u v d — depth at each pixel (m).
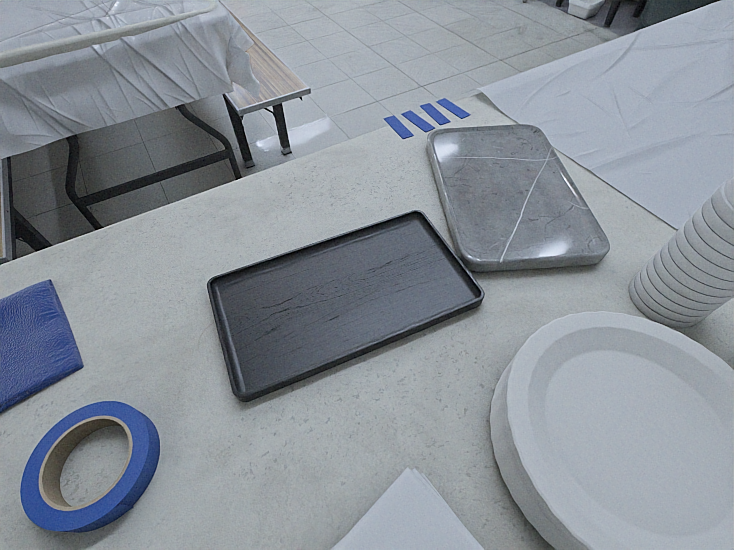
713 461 0.321
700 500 0.304
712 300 0.410
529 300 0.486
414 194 0.606
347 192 0.611
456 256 0.508
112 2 1.100
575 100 0.755
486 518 0.349
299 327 0.461
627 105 0.742
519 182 0.590
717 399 0.346
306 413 0.407
